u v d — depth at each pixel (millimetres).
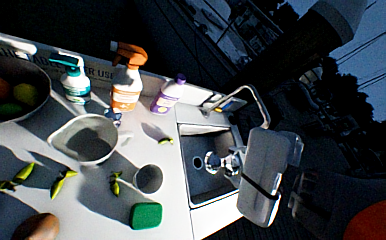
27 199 257
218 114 794
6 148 273
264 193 221
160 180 349
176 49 2358
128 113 485
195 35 1810
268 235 1657
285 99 5809
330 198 150
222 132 832
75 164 333
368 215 123
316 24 623
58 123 352
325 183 164
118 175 364
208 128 715
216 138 882
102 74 414
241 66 1927
